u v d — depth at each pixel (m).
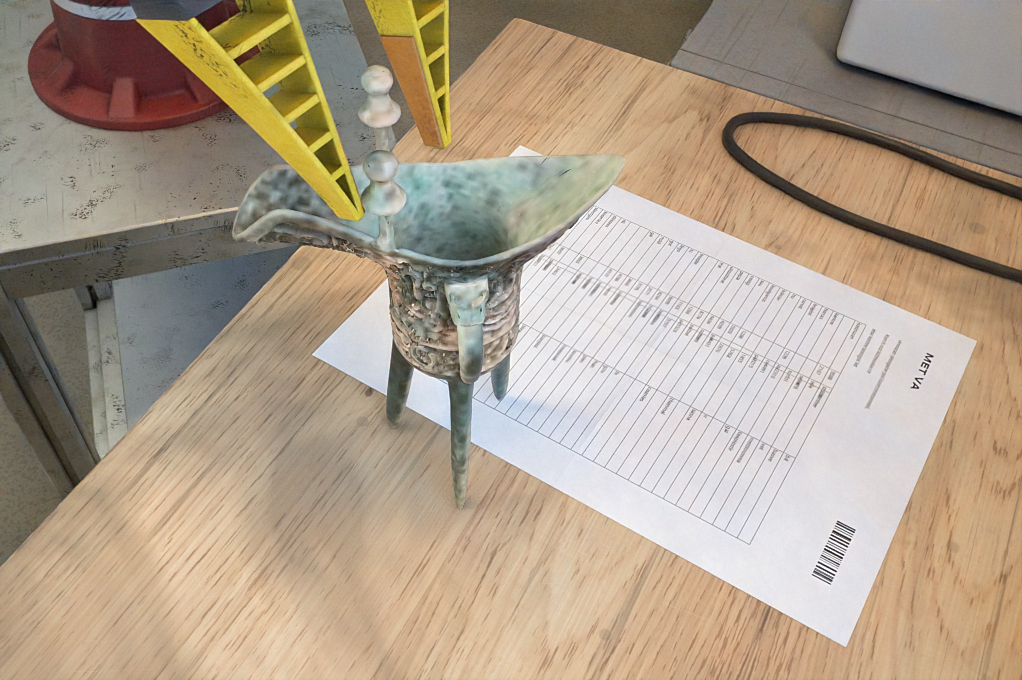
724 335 0.557
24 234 0.764
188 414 0.510
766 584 0.461
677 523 0.480
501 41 0.730
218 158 0.827
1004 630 0.451
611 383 0.532
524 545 0.470
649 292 0.576
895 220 0.622
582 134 0.665
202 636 0.436
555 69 0.711
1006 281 0.592
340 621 0.443
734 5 0.827
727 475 0.498
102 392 1.259
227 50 0.286
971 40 0.711
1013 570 0.470
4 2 0.961
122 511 0.474
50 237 0.762
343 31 0.950
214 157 0.828
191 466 0.491
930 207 0.631
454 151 0.650
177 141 0.839
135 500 0.478
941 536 0.481
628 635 0.443
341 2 0.981
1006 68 0.713
